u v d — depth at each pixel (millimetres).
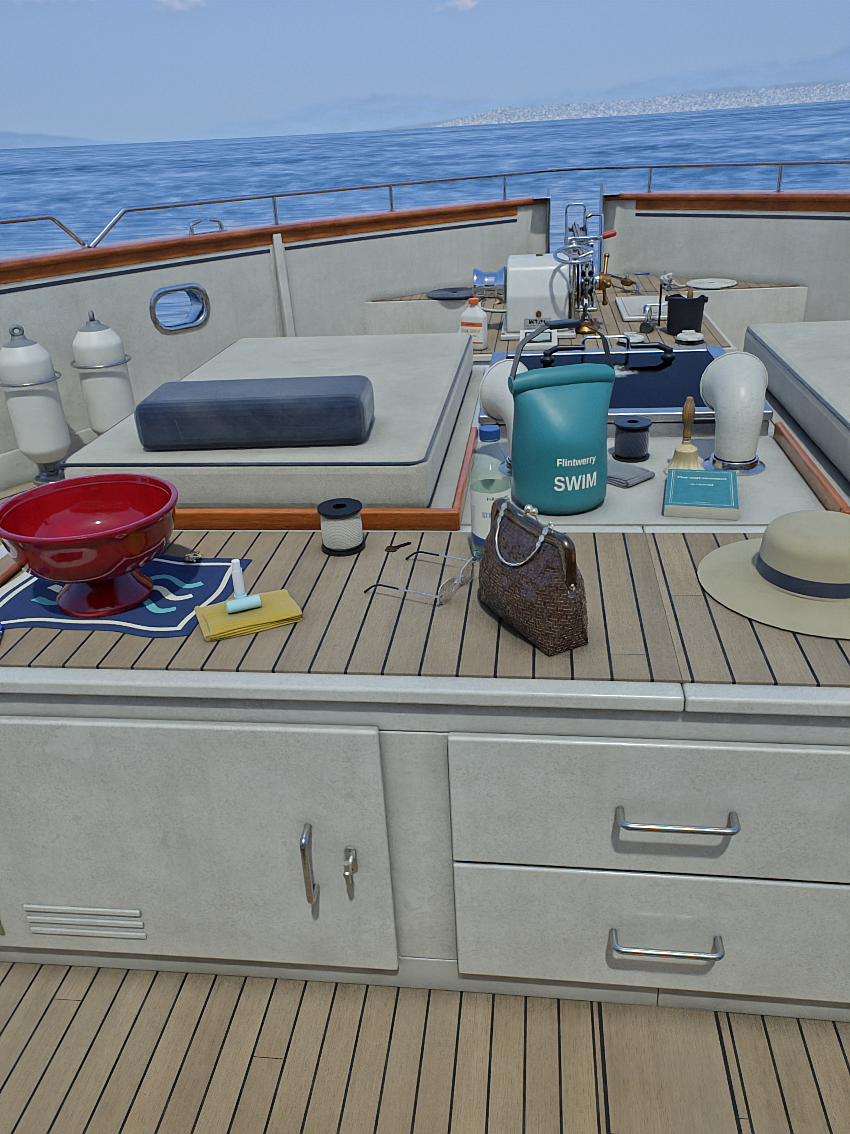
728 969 1349
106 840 1391
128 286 3984
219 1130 1290
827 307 4529
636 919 1329
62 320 3796
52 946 1515
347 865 1309
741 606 1339
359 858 1344
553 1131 1264
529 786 1246
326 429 1738
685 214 4910
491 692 1192
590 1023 1408
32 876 1446
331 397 1726
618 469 1853
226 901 1419
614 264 5289
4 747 1332
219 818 1343
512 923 1364
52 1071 1387
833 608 1302
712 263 4899
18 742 1324
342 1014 1444
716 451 1869
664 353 2549
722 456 1855
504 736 1222
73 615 1426
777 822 1220
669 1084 1315
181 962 1521
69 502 1524
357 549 1596
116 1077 1371
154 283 4072
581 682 1199
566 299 3739
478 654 1267
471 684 1208
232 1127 1293
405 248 4905
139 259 3986
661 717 1190
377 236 4788
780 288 4589
